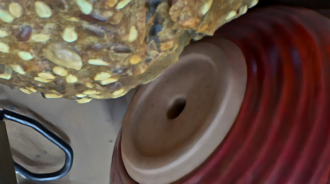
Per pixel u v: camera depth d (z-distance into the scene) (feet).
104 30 0.447
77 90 0.531
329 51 0.617
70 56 0.468
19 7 0.428
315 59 0.613
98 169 1.064
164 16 0.469
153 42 0.490
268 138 0.593
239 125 0.607
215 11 0.492
